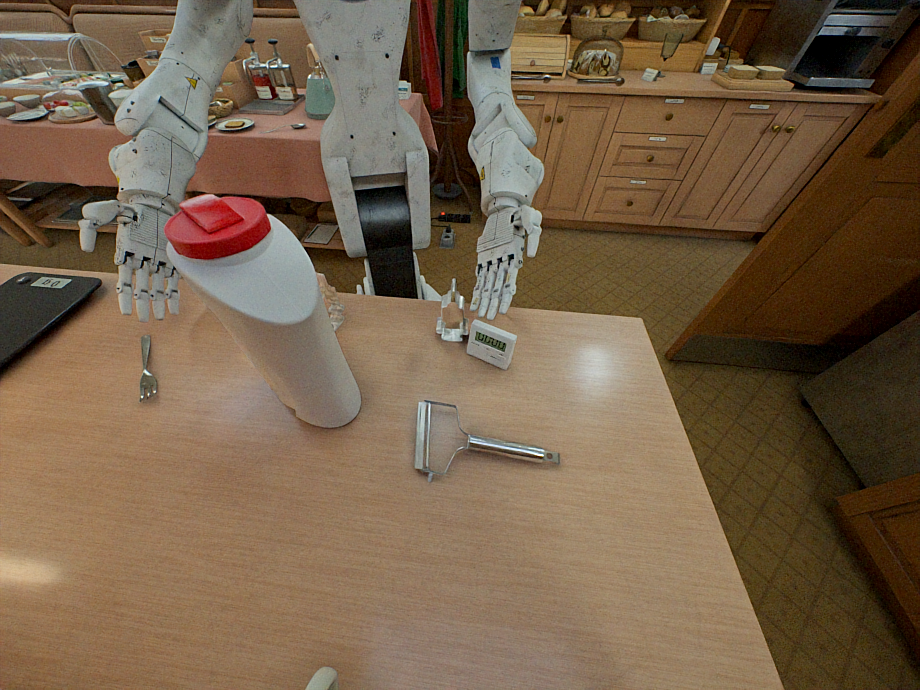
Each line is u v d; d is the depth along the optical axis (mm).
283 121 1546
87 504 362
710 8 1771
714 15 1733
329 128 585
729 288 1226
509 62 684
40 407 439
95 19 2135
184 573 322
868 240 1034
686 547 338
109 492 370
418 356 499
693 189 1990
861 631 940
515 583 318
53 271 628
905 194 930
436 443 409
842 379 1242
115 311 558
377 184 692
